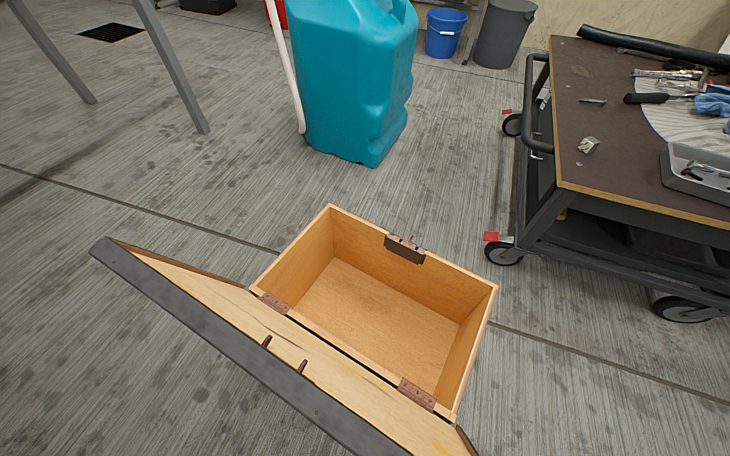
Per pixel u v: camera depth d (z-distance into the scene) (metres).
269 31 2.244
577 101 0.848
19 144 1.266
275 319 0.479
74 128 1.356
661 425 0.738
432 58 2.088
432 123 1.547
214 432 0.678
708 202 0.600
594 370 0.808
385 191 1.204
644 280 0.784
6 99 1.469
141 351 0.777
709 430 0.738
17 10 1.168
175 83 1.188
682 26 1.984
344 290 0.906
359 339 0.815
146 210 1.084
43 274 0.901
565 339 0.857
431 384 0.753
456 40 2.009
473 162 1.357
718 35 1.962
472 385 0.767
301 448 0.667
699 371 0.825
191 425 0.684
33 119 1.380
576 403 0.755
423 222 1.110
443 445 0.330
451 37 1.965
